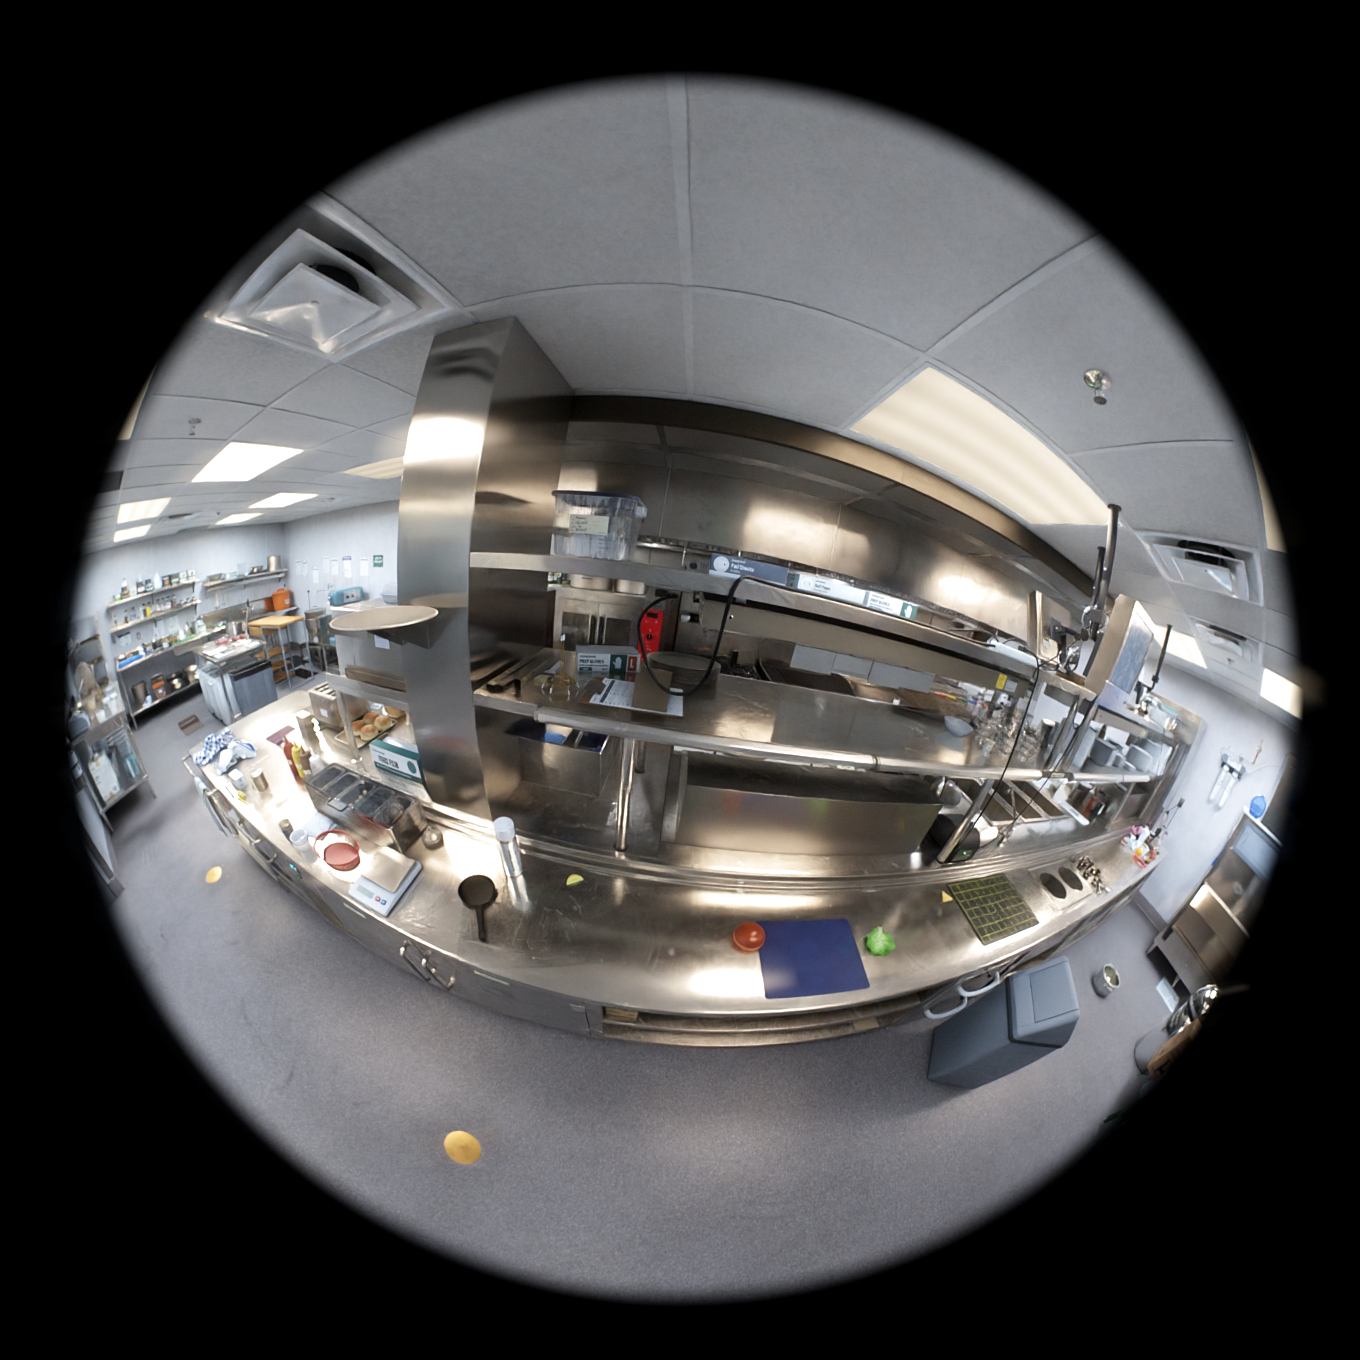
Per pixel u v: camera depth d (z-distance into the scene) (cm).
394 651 95.7
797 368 69.6
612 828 119.6
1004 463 71.1
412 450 62.6
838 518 177.4
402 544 72.8
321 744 111.2
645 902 96.1
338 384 51.7
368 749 121.7
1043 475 62.4
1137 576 67.9
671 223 23.5
